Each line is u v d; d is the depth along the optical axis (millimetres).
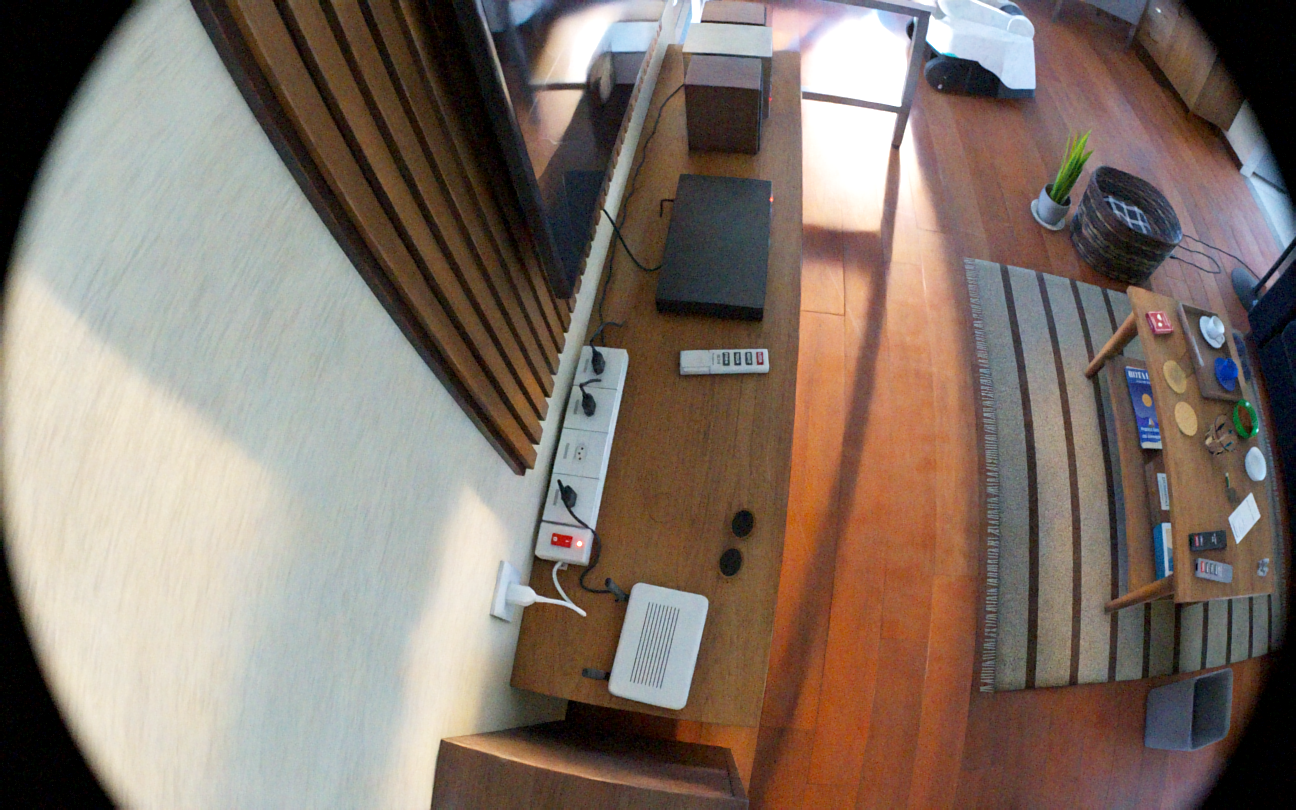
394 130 429
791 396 1112
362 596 509
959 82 2230
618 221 1328
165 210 242
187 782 250
